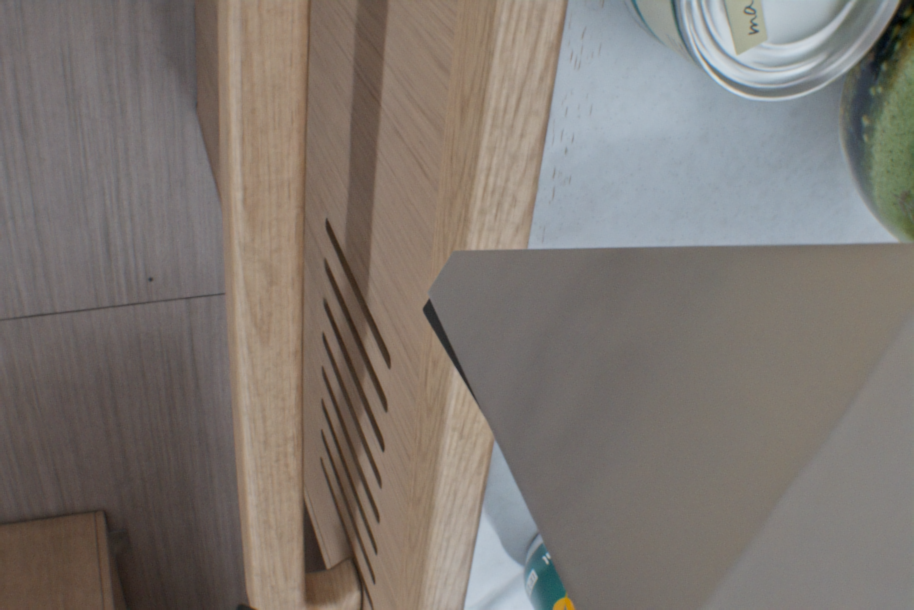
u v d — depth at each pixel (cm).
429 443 34.0
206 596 172.7
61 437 139.3
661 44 28.5
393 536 42.3
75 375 133.9
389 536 43.0
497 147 26.2
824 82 26.8
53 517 147.5
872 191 29.2
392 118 34.8
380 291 39.2
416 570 38.0
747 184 33.4
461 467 33.5
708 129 31.2
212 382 143.9
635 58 28.5
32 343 128.1
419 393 34.5
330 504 56.6
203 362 141.1
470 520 35.5
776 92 26.6
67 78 108.9
